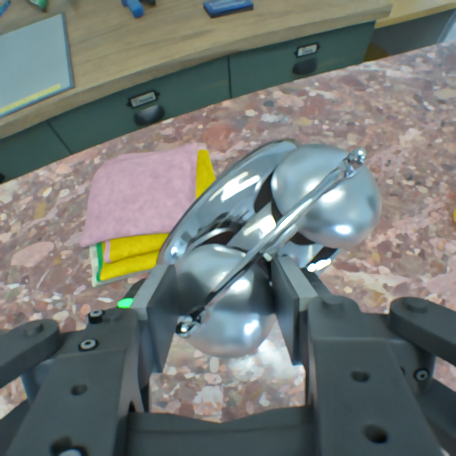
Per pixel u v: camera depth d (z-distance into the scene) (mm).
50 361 57
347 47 710
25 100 546
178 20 645
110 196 357
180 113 711
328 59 726
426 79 453
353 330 53
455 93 431
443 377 244
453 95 429
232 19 623
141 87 608
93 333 59
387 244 318
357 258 314
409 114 415
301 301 72
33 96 549
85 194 396
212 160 402
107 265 325
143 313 74
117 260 323
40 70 599
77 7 766
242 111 445
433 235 316
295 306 72
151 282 90
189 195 344
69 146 660
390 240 320
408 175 360
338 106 434
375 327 60
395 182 357
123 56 586
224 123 435
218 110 451
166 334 86
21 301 327
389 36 1215
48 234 370
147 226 325
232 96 725
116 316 64
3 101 557
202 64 616
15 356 51
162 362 78
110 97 598
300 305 72
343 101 439
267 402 255
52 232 371
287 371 267
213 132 428
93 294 324
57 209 389
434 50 494
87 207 376
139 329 67
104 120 641
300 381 261
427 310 55
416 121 406
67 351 60
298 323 73
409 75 461
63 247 358
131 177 366
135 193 353
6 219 391
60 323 310
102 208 354
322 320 58
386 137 395
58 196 400
